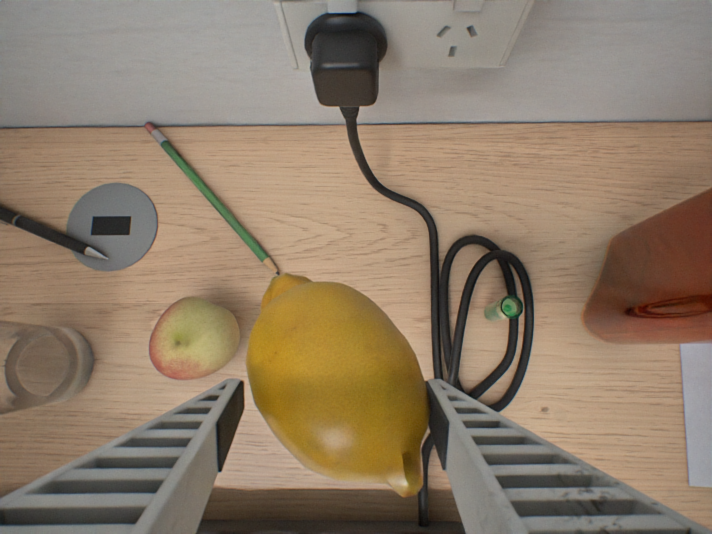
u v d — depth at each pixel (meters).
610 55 0.292
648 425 0.331
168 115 0.367
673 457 0.327
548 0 0.246
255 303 0.352
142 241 0.360
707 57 0.295
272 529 0.296
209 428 0.103
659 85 0.326
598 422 0.332
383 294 0.351
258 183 0.369
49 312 0.354
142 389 0.342
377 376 0.111
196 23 0.263
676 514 0.077
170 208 0.367
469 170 0.368
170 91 0.333
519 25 0.207
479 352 0.342
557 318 0.346
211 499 0.328
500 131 0.373
